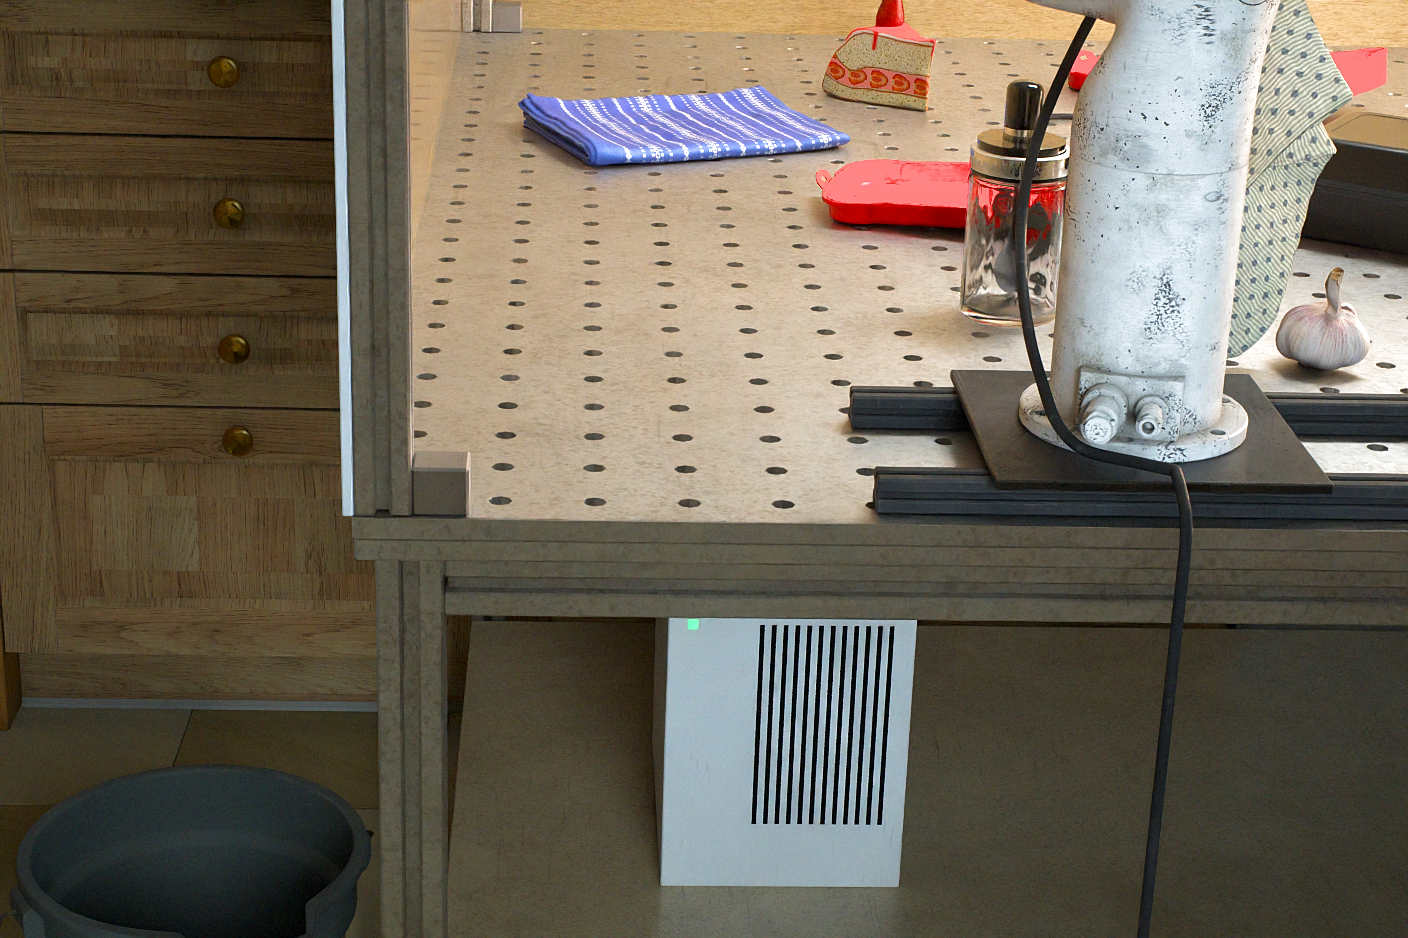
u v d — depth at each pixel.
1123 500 1.338
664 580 1.346
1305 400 1.464
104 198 2.700
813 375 1.541
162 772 2.303
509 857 2.235
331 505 2.836
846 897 2.189
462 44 2.435
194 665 2.972
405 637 1.352
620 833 2.282
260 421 2.796
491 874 2.207
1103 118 1.306
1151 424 1.317
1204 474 1.329
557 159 2.024
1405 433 1.469
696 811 2.171
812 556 1.325
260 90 2.669
